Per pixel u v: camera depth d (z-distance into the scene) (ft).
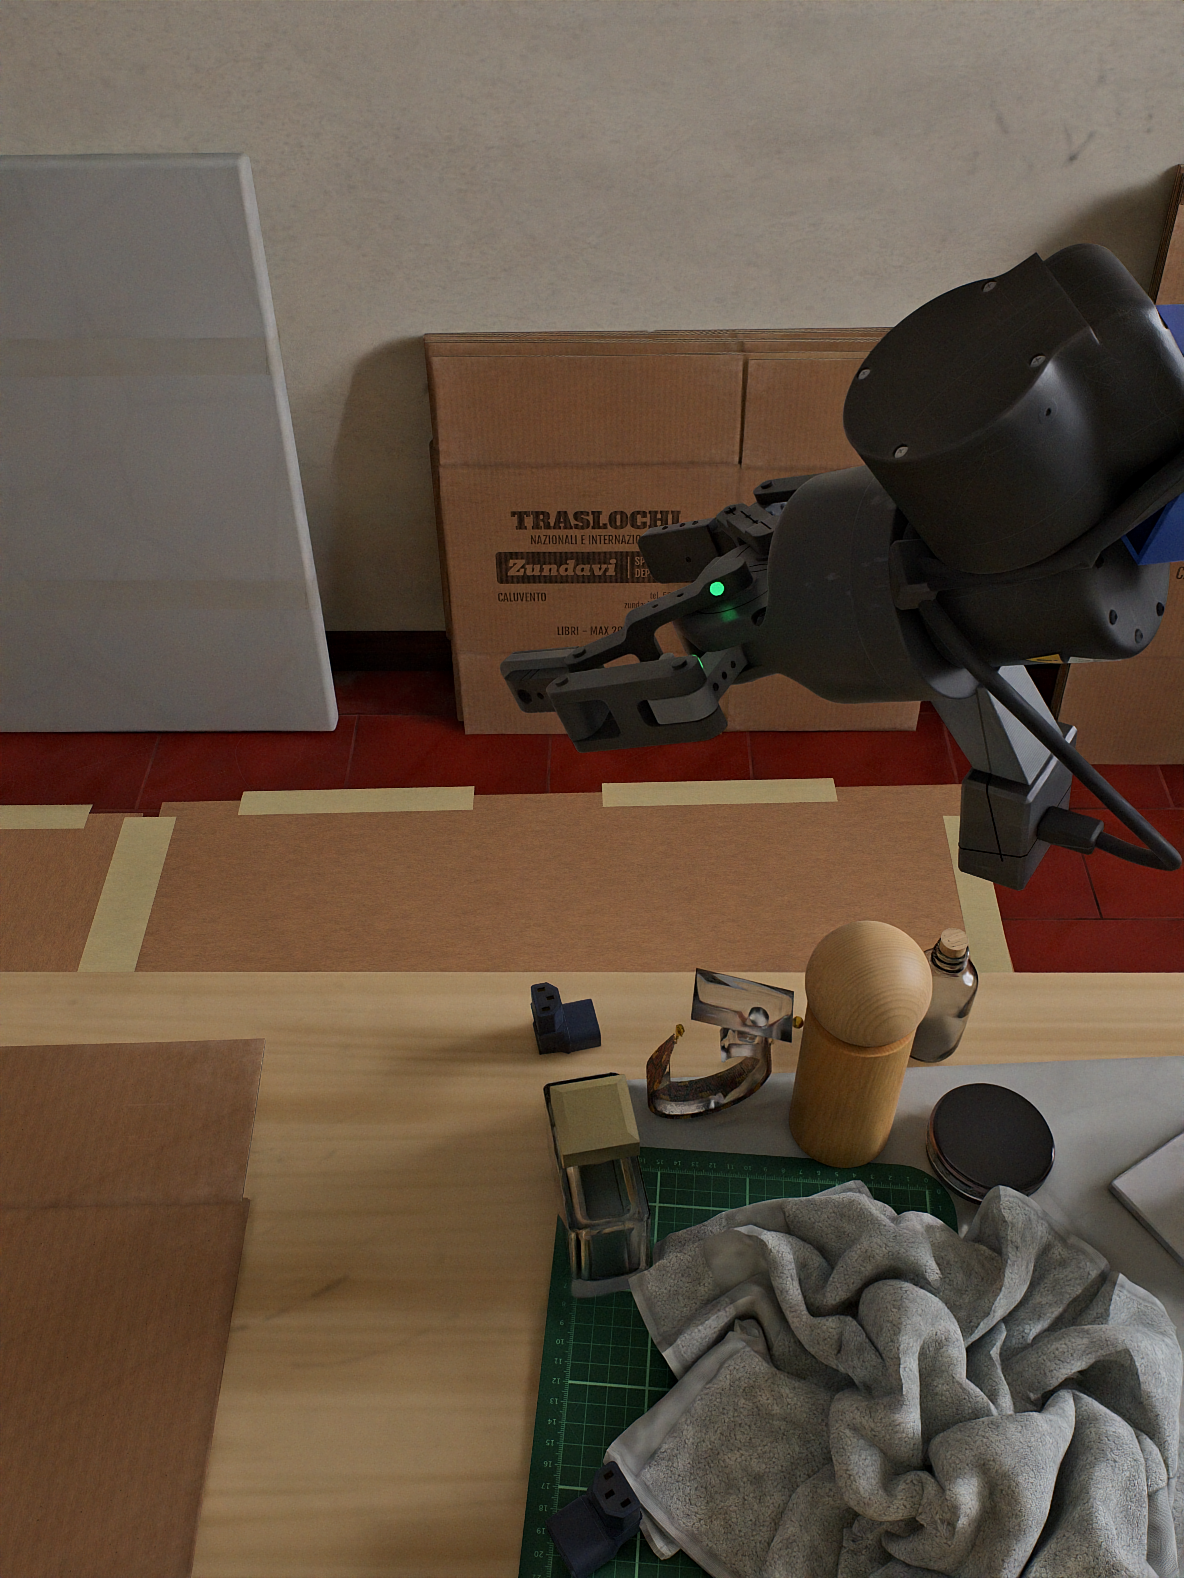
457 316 5.780
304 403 6.091
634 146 5.262
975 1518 1.985
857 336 5.735
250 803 6.569
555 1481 2.194
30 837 6.444
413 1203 2.533
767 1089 2.684
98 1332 2.354
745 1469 2.173
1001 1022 2.782
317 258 5.602
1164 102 5.122
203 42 5.010
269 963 5.927
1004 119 5.173
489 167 5.326
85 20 4.960
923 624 1.344
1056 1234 2.421
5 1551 2.122
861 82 5.083
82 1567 2.105
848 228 5.485
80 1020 2.819
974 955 5.896
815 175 5.334
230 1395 2.303
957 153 5.267
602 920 6.059
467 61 5.046
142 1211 2.502
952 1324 2.174
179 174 5.228
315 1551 2.140
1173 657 6.295
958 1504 1.967
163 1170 2.556
